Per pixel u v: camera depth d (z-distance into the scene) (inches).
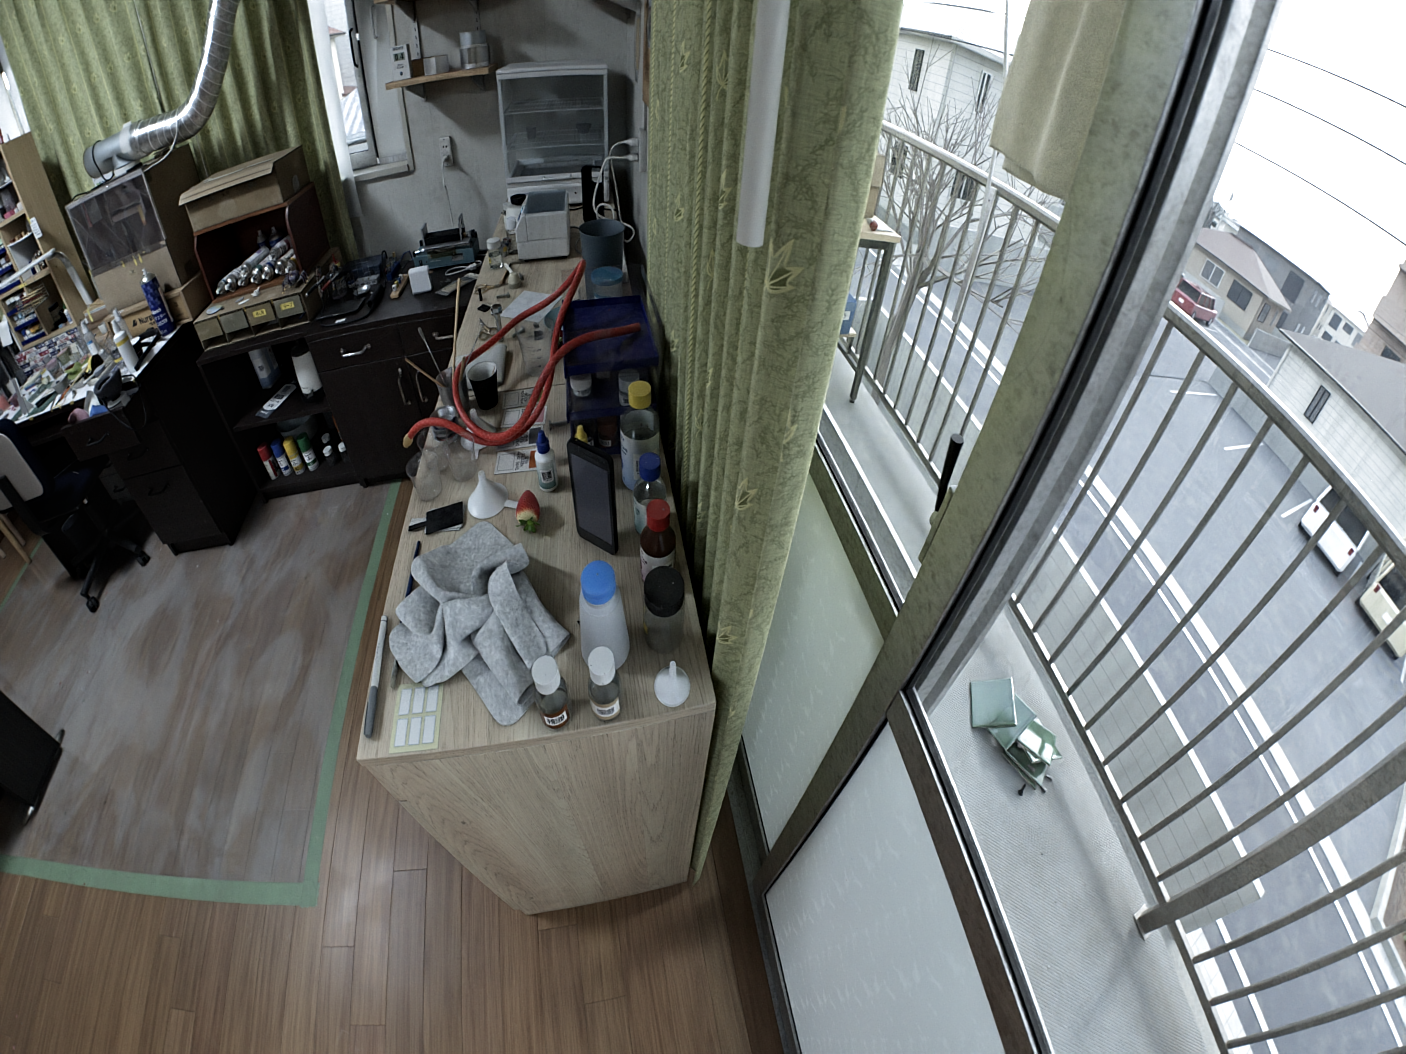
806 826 27.71
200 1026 25.16
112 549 53.93
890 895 18.88
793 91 8.84
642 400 25.06
